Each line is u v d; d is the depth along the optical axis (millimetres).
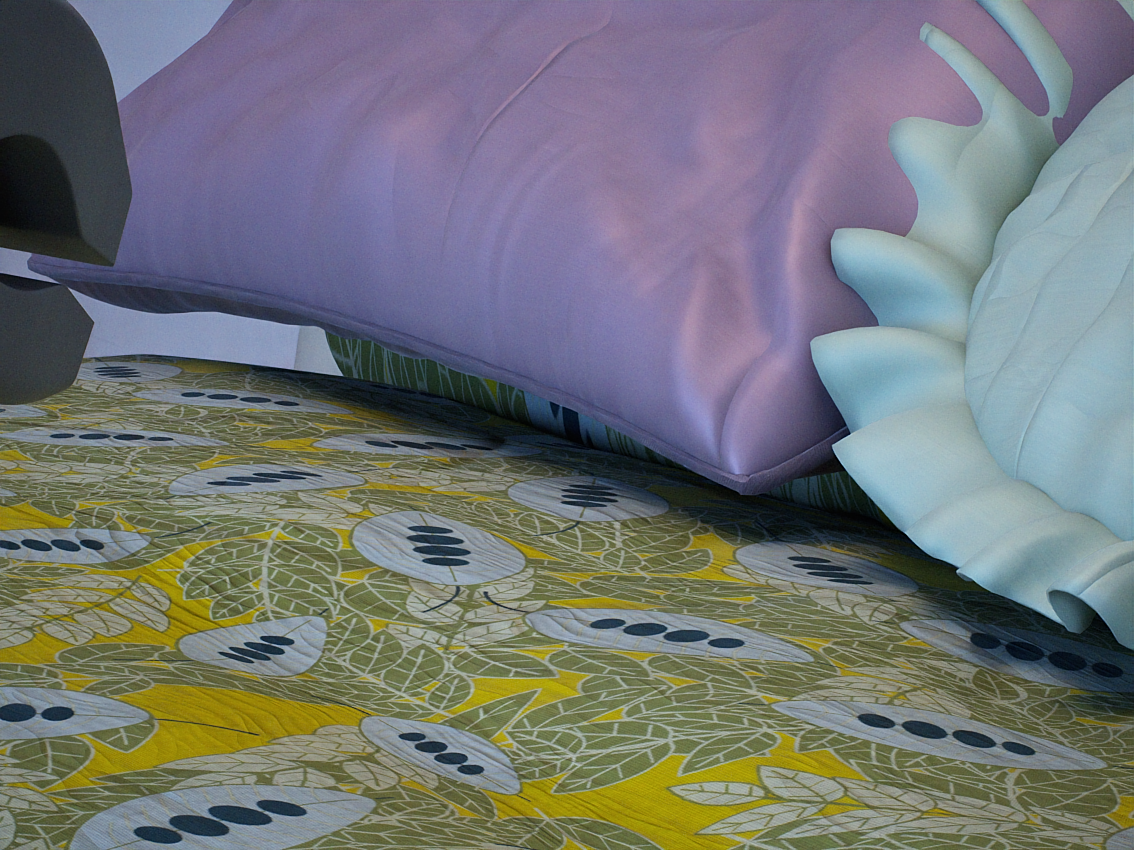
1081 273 1037
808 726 867
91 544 1038
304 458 1186
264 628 973
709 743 853
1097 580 914
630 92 1210
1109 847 783
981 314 1083
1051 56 1159
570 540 1073
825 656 943
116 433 1224
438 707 907
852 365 1082
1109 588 914
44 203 591
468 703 906
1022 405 1018
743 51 1197
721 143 1166
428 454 1209
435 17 1315
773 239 1119
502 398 1488
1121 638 917
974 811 808
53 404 1300
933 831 791
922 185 1132
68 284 1488
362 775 836
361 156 1257
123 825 783
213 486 1112
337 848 774
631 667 919
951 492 1021
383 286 1258
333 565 1016
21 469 1155
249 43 1387
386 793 822
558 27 1264
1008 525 980
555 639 950
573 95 1217
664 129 1186
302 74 1347
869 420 1086
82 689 886
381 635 963
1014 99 1150
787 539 1108
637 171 1172
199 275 1383
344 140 1278
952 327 1096
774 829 802
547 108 1216
